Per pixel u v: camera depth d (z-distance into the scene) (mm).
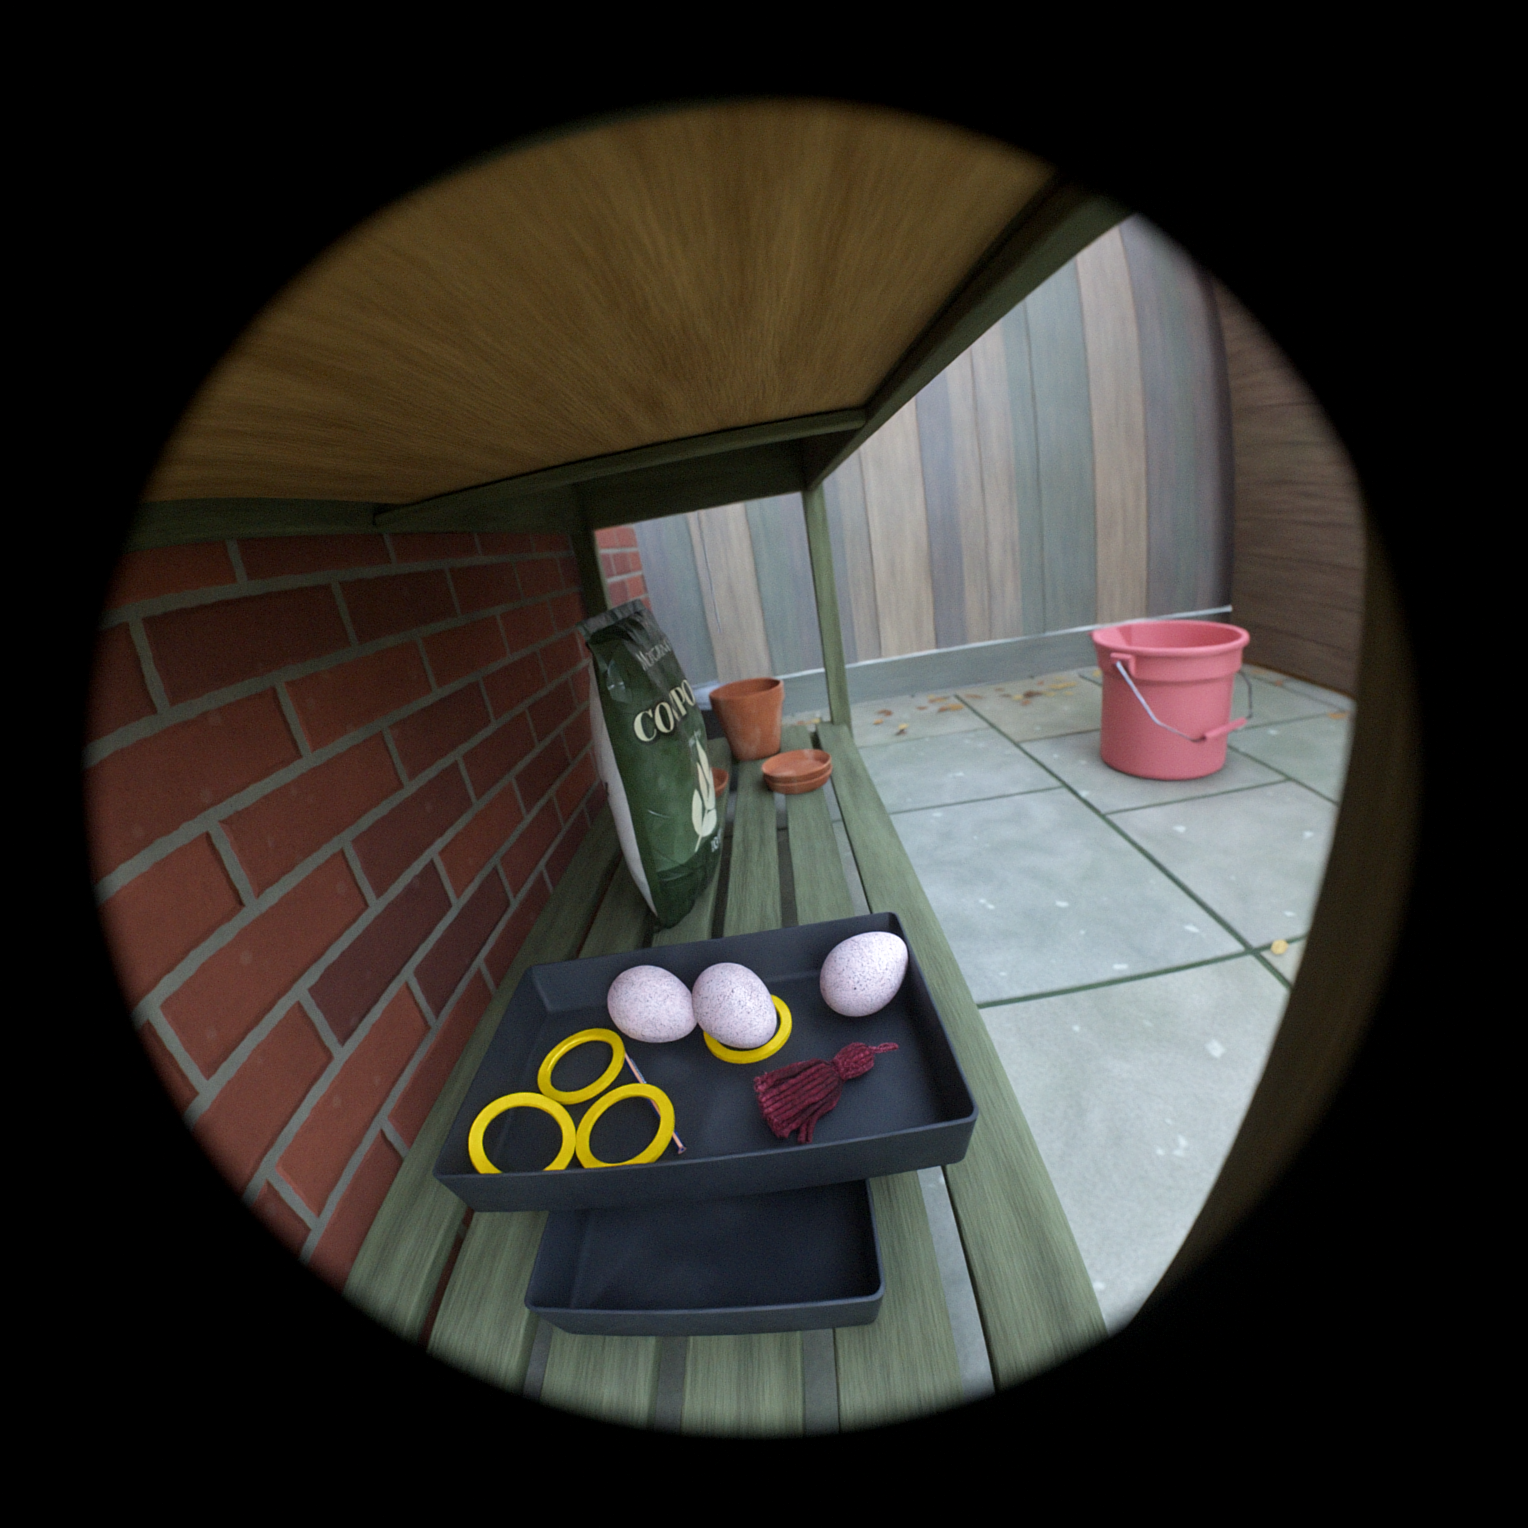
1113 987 745
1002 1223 342
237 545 408
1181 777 1207
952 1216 521
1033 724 1681
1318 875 839
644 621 729
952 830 1209
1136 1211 478
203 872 350
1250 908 816
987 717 1802
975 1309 436
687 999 466
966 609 2044
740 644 2089
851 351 330
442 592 717
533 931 761
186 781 347
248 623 416
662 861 695
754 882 783
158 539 297
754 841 890
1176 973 740
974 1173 378
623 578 1677
